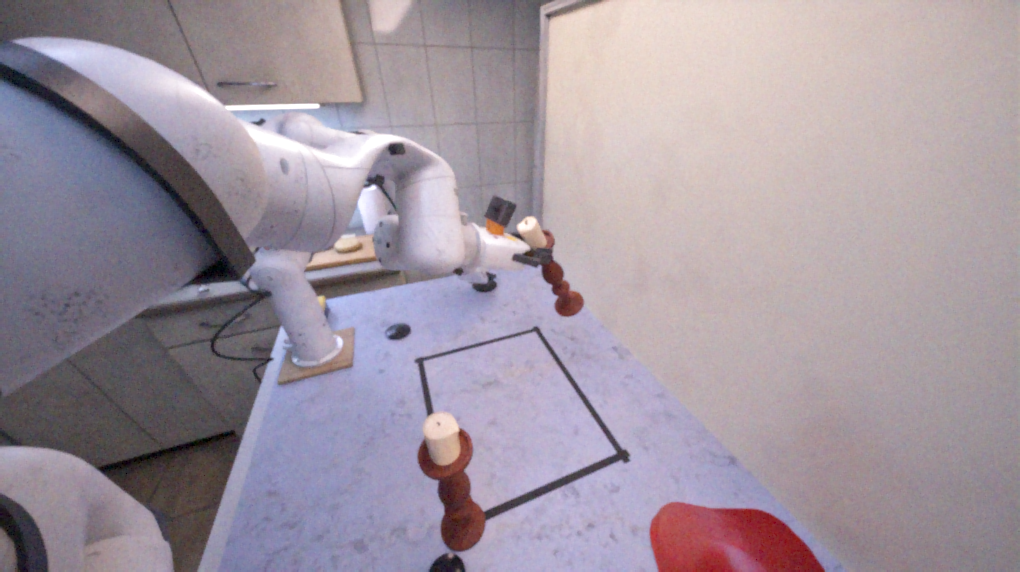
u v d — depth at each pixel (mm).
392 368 848
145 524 282
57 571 184
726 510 559
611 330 972
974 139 305
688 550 508
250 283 1173
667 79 608
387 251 413
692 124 580
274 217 212
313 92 1065
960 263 330
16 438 1216
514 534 534
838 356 447
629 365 861
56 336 110
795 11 410
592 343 934
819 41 395
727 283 583
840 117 393
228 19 913
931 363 364
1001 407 324
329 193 237
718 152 547
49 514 198
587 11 772
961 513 365
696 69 551
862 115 374
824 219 430
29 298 101
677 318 714
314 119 616
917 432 387
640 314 830
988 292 317
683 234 651
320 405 749
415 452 654
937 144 327
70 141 101
